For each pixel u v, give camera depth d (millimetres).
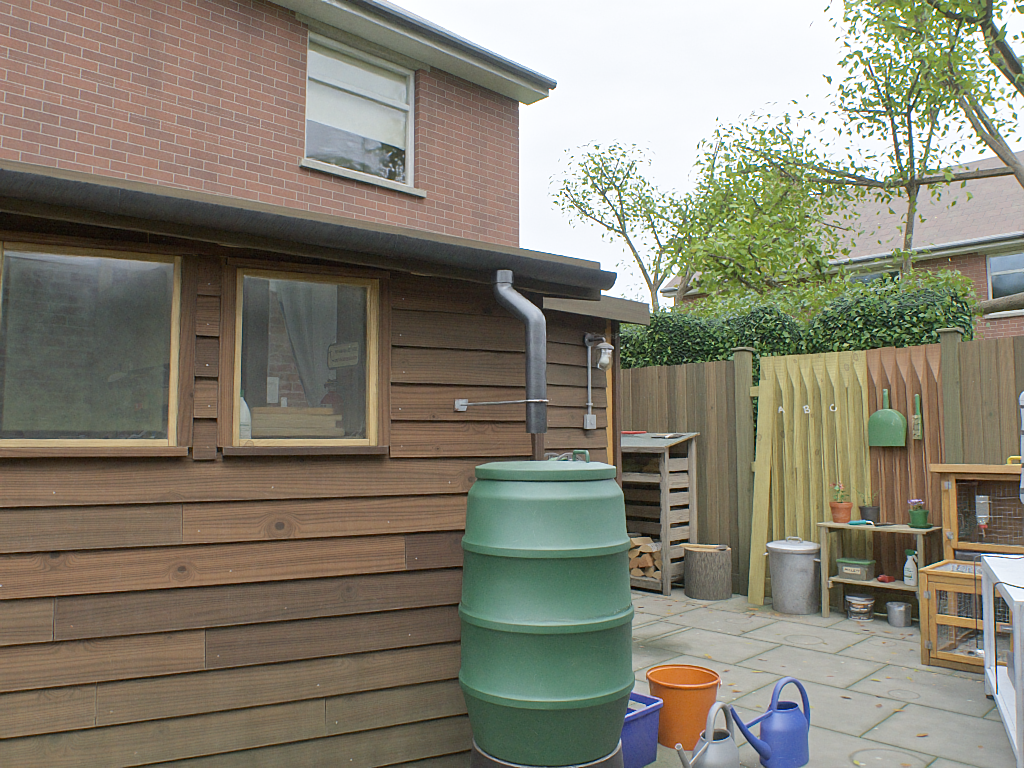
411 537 2651
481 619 2188
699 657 4301
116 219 2152
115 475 2262
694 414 6389
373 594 2573
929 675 3898
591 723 2132
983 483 4747
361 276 2625
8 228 2178
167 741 2266
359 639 2539
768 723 2852
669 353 7504
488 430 2805
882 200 10194
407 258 2461
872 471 5355
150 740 2247
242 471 2422
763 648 4462
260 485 2438
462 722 2681
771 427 5838
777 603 5397
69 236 2225
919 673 3935
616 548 2219
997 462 4795
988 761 2837
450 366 2754
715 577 5801
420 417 2684
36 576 2151
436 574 2680
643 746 2856
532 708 2097
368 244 2371
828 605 5206
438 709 2639
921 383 5149
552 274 2648
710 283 9610
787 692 3681
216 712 2339
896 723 3249
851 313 6258
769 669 4054
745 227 10324
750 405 6073
